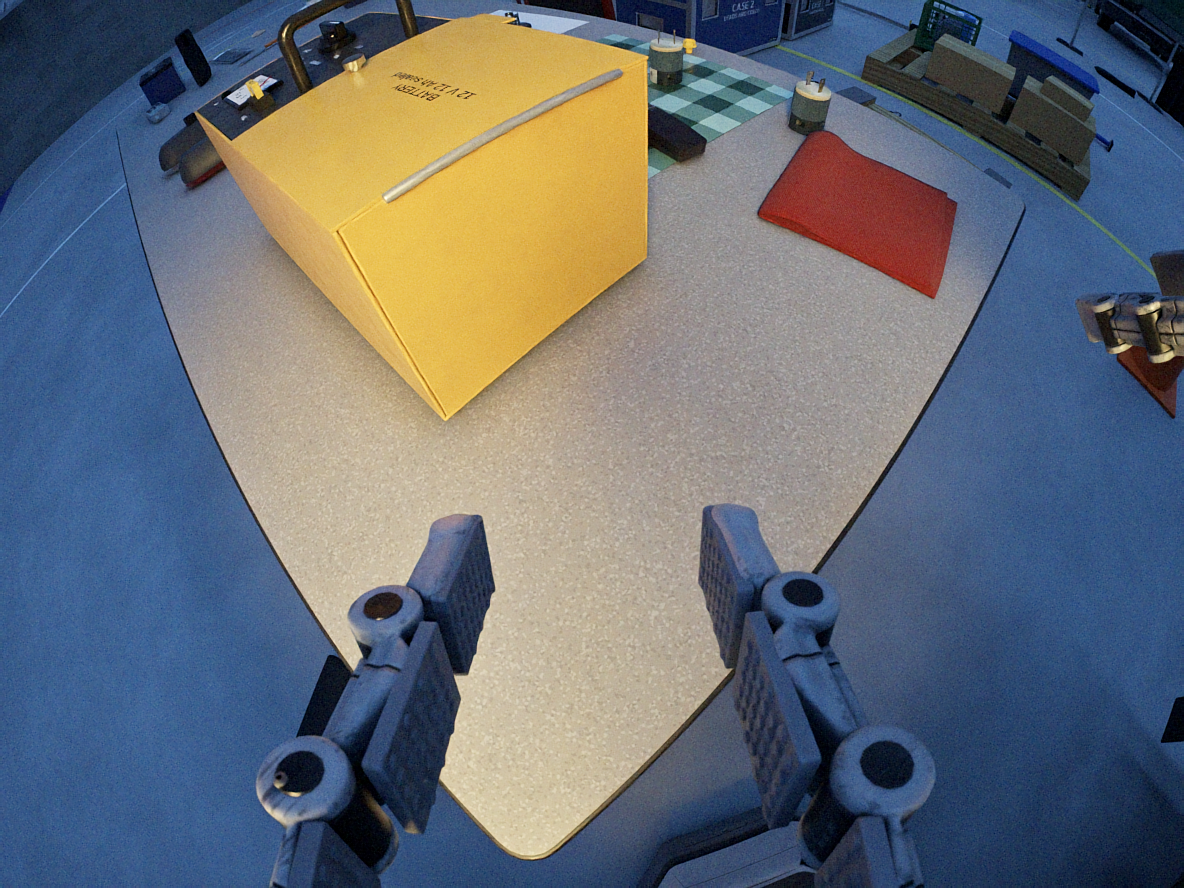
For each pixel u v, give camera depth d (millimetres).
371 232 191
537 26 642
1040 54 1412
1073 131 1338
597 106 230
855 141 448
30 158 4003
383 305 222
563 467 306
